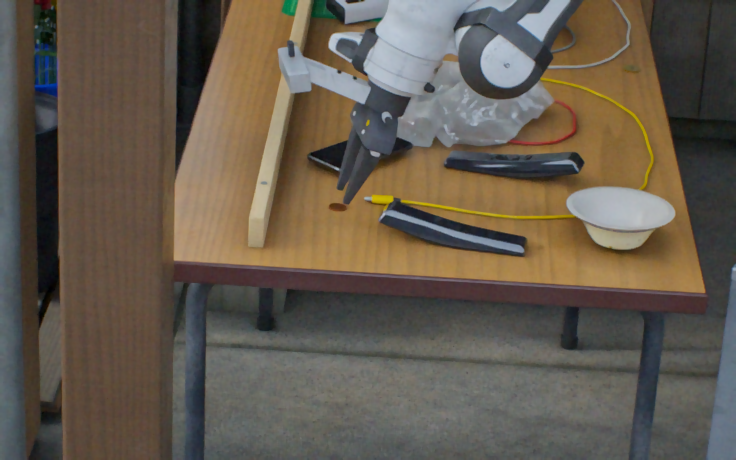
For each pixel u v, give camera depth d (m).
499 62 2.462
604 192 2.626
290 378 3.746
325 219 2.625
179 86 4.746
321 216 2.632
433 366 3.810
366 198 2.671
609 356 3.873
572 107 3.004
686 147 4.795
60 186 2.137
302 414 3.634
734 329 2.646
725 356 2.665
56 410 3.596
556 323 3.983
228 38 3.195
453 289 2.497
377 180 2.740
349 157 2.654
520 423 3.639
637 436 2.635
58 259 4.030
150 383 2.225
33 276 3.347
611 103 3.025
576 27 3.313
